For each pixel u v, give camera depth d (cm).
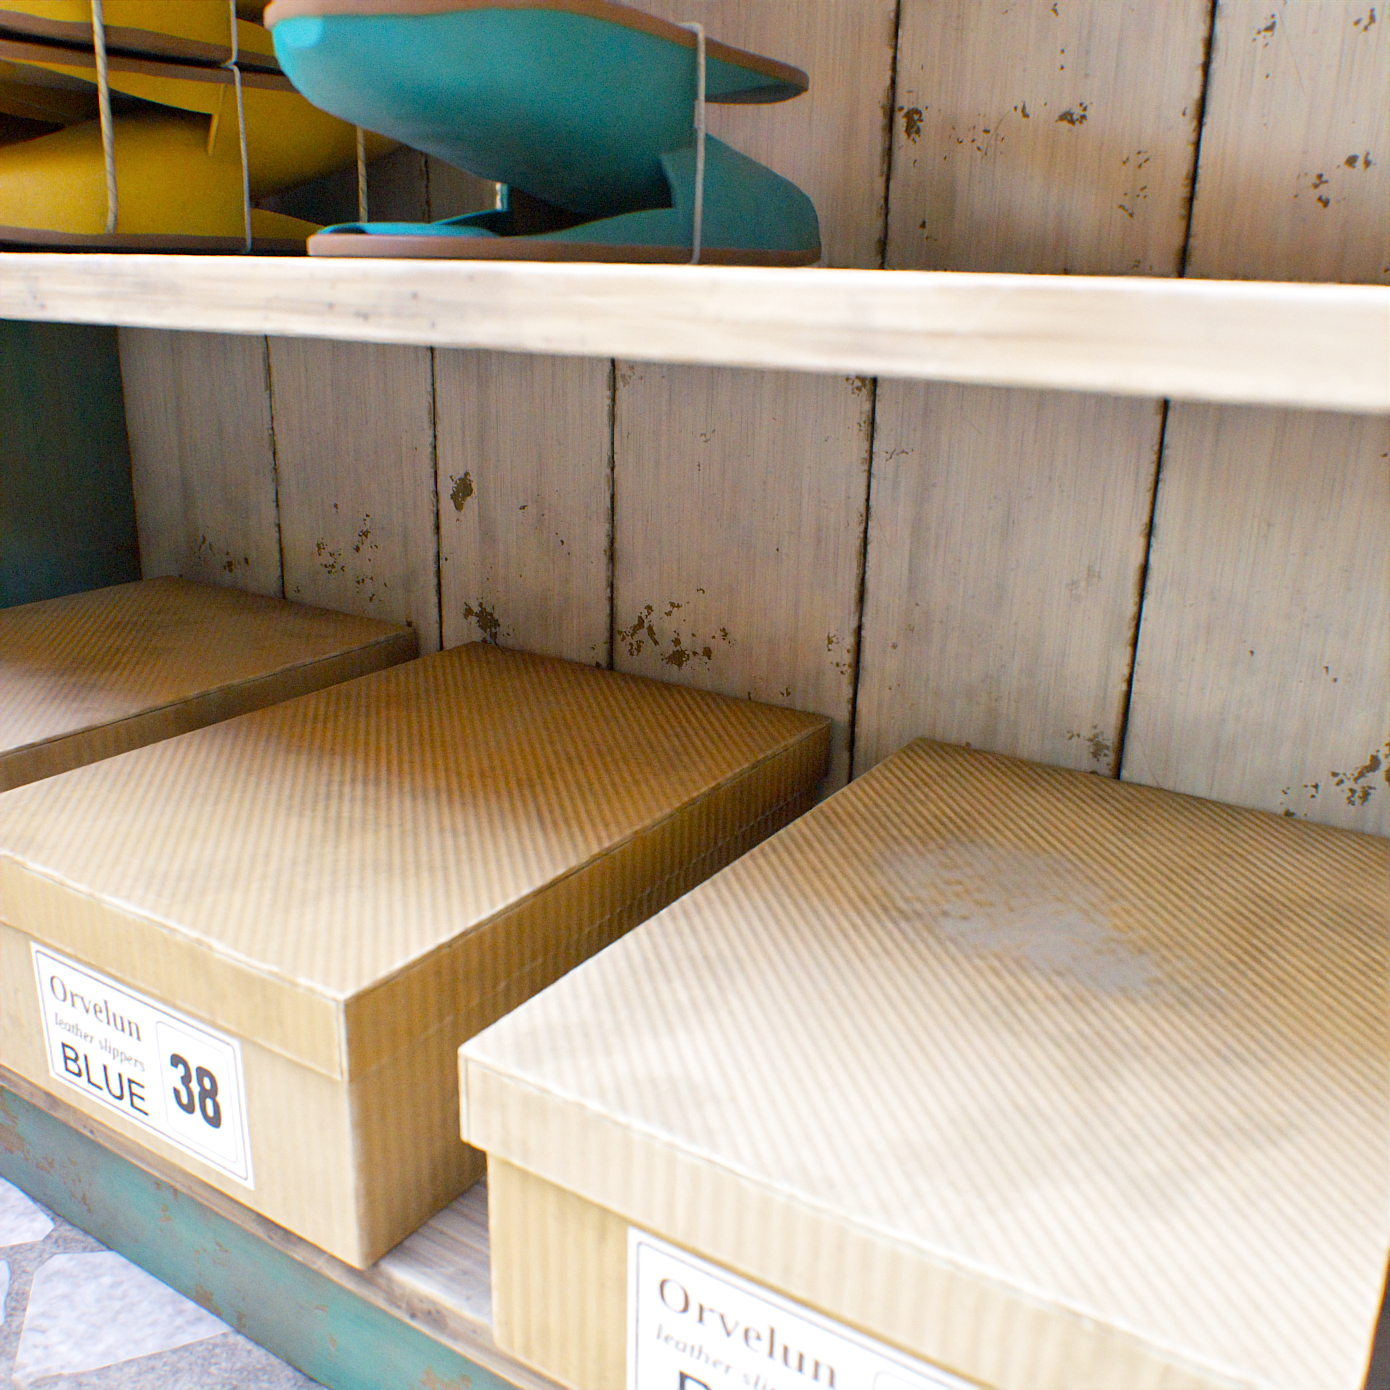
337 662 75.4
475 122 37.7
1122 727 58.8
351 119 38.4
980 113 55.4
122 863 48.5
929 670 63.1
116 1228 57.7
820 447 63.3
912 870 49.5
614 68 39.2
